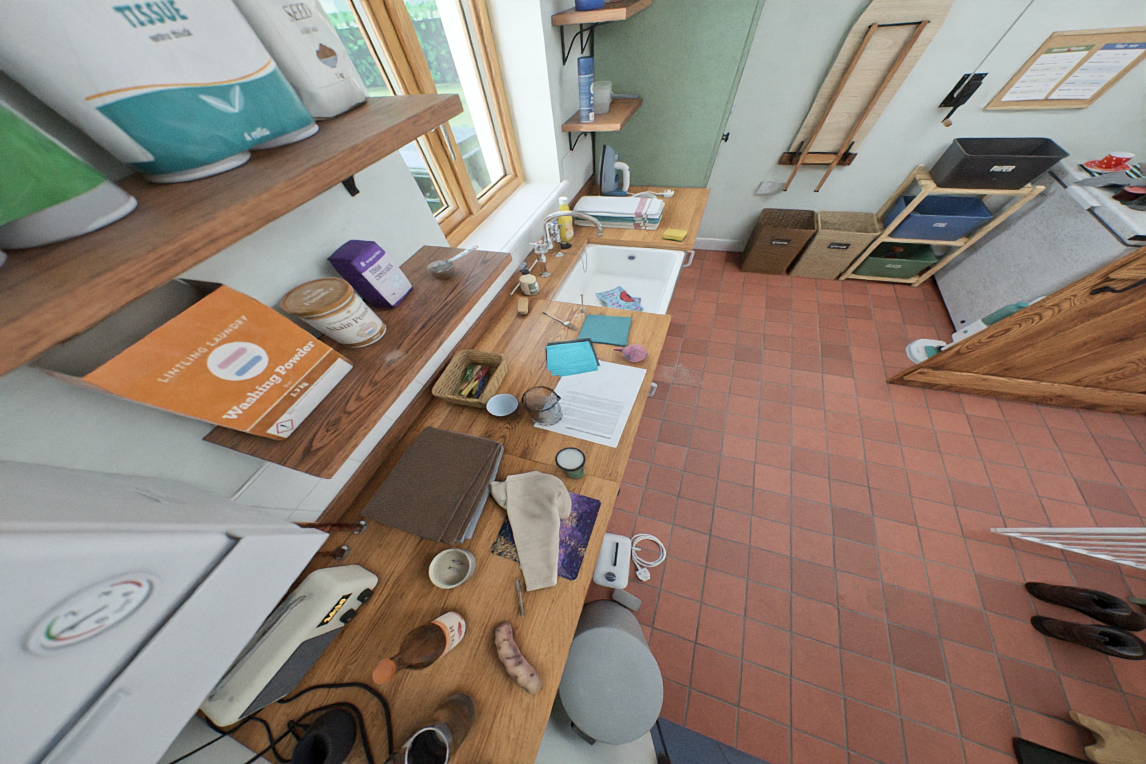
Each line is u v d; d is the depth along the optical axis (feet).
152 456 1.575
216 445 1.808
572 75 4.320
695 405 6.237
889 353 6.561
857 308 7.387
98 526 0.879
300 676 2.042
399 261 2.596
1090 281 3.602
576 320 3.996
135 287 0.842
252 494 2.046
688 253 9.270
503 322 4.095
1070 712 3.354
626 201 5.114
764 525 4.876
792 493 5.113
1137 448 5.059
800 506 4.988
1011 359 4.884
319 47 1.389
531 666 2.013
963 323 6.478
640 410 3.139
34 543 0.717
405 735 1.932
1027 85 5.089
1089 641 3.509
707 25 4.034
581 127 4.384
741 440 5.721
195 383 1.270
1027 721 3.498
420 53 2.853
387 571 2.479
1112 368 4.594
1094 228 4.848
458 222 4.024
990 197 6.515
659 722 3.612
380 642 2.216
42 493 0.973
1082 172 5.326
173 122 1.028
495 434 3.122
